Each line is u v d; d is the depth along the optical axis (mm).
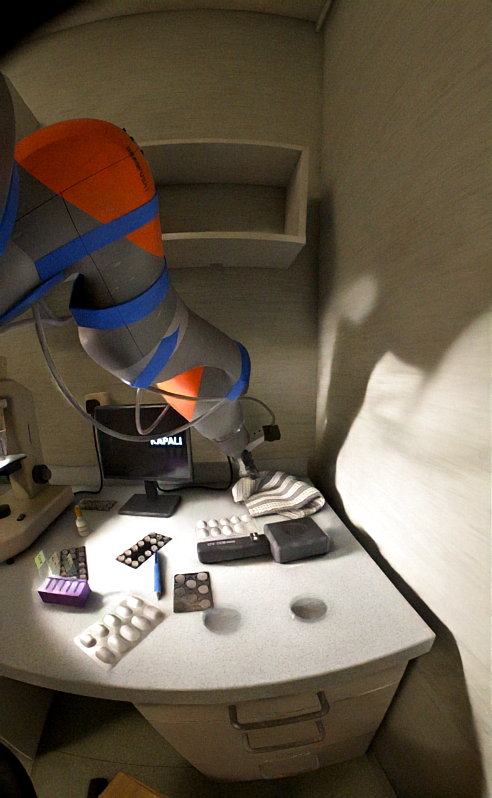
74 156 89
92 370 663
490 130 173
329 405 768
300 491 672
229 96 550
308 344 839
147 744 433
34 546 366
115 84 383
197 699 211
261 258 678
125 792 81
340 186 593
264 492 704
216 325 752
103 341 245
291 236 574
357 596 385
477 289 269
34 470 464
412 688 368
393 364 460
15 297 123
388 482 490
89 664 194
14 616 203
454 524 328
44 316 572
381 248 455
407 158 327
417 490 408
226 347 420
